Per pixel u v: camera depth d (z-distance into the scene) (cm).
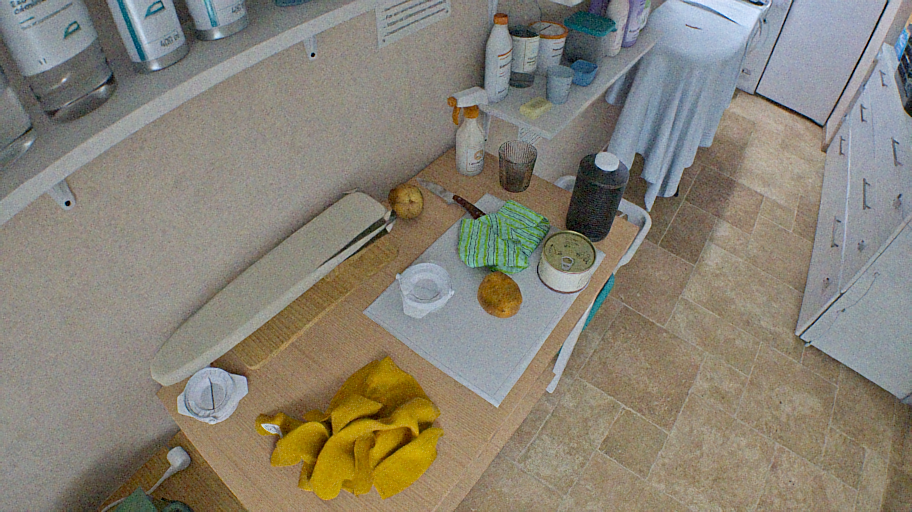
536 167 174.5
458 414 70.7
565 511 136.0
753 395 159.1
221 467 63.8
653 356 172.3
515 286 78.3
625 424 154.8
